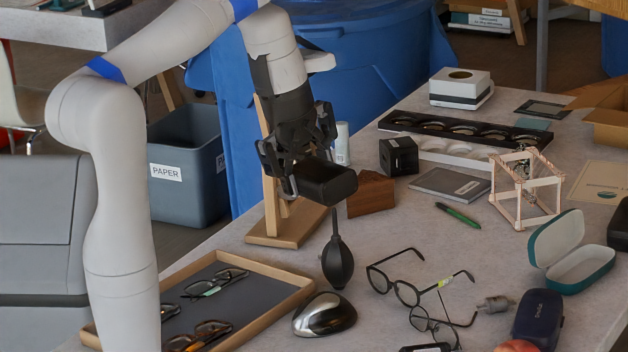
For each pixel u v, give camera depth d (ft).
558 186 7.712
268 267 7.280
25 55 19.743
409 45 11.346
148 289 5.169
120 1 12.817
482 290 7.070
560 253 7.219
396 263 7.423
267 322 6.798
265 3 5.419
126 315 5.156
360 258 7.506
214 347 6.484
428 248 7.579
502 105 9.729
